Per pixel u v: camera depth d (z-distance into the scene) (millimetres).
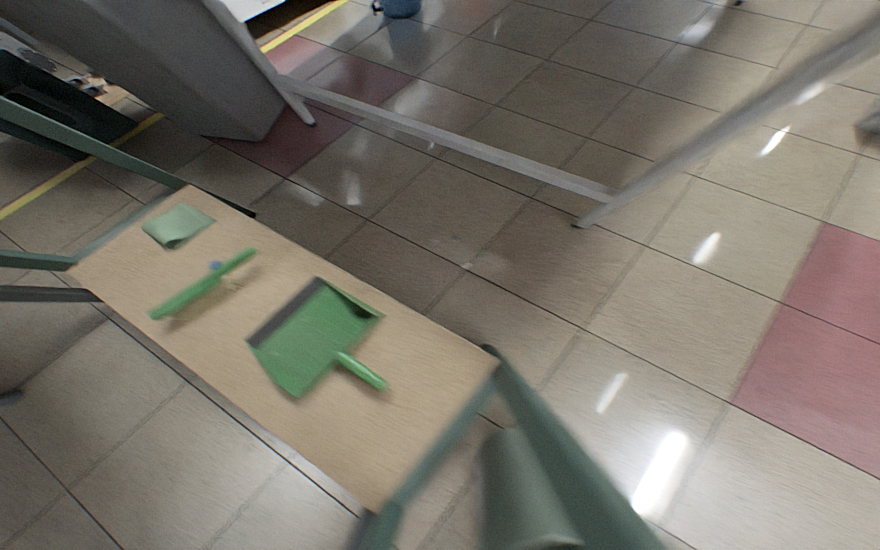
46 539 575
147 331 505
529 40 1063
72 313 752
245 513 574
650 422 597
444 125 929
